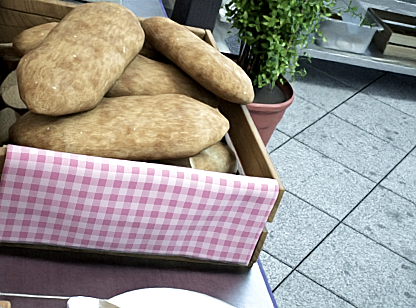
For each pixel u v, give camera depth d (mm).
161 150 863
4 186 768
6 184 767
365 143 3380
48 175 767
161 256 868
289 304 2298
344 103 3686
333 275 2485
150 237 838
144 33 1043
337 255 2587
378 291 2482
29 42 1034
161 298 789
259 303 856
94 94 863
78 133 852
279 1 2445
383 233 2790
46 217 797
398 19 4075
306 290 2378
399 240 2781
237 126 994
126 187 795
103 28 934
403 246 2754
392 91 3991
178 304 791
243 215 852
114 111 878
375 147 3374
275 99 2777
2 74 1109
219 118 907
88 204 793
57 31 912
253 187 833
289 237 2596
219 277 874
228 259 884
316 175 3011
